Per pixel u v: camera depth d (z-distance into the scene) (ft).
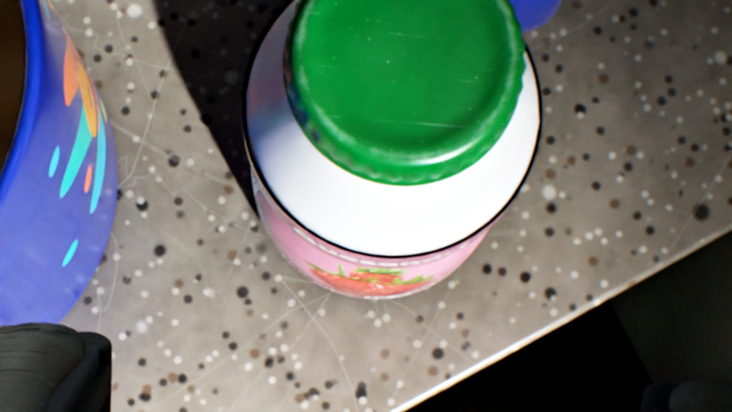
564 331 3.984
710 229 1.040
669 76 1.054
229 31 1.080
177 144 1.074
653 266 1.040
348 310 1.053
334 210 0.806
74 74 0.874
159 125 1.077
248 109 0.836
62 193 0.862
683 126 1.049
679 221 1.042
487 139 0.717
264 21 1.079
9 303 0.894
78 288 1.036
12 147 0.743
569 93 1.058
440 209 0.794
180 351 1.058
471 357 1.043
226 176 1.069
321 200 0.805
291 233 0.957
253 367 1.053
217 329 1.058
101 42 1.086
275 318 1.056
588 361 3.960
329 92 0.721
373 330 1.050
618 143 1.051
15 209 0.774
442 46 0.720
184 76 1.079
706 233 1.040
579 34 1.062
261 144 0.825
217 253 1.064
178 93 1.078
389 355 1.047
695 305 2.966
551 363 3.977
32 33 0.748
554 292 1.043
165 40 1.083
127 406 1.057
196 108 1.076
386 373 1.046
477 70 0.717
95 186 0.962
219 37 1.080
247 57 1.077
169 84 1.079
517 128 0.797
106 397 0.457
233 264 1.062
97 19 1.088
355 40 0.723
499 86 0.715
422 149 0.714
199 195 1.069
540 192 1.052
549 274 1.045
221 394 1.053
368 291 0.989
